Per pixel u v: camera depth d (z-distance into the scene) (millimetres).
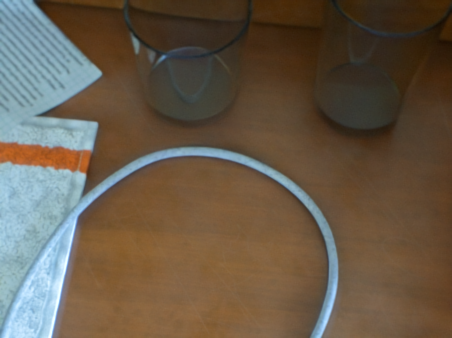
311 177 470
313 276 444
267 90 495
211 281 442
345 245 451
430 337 429
